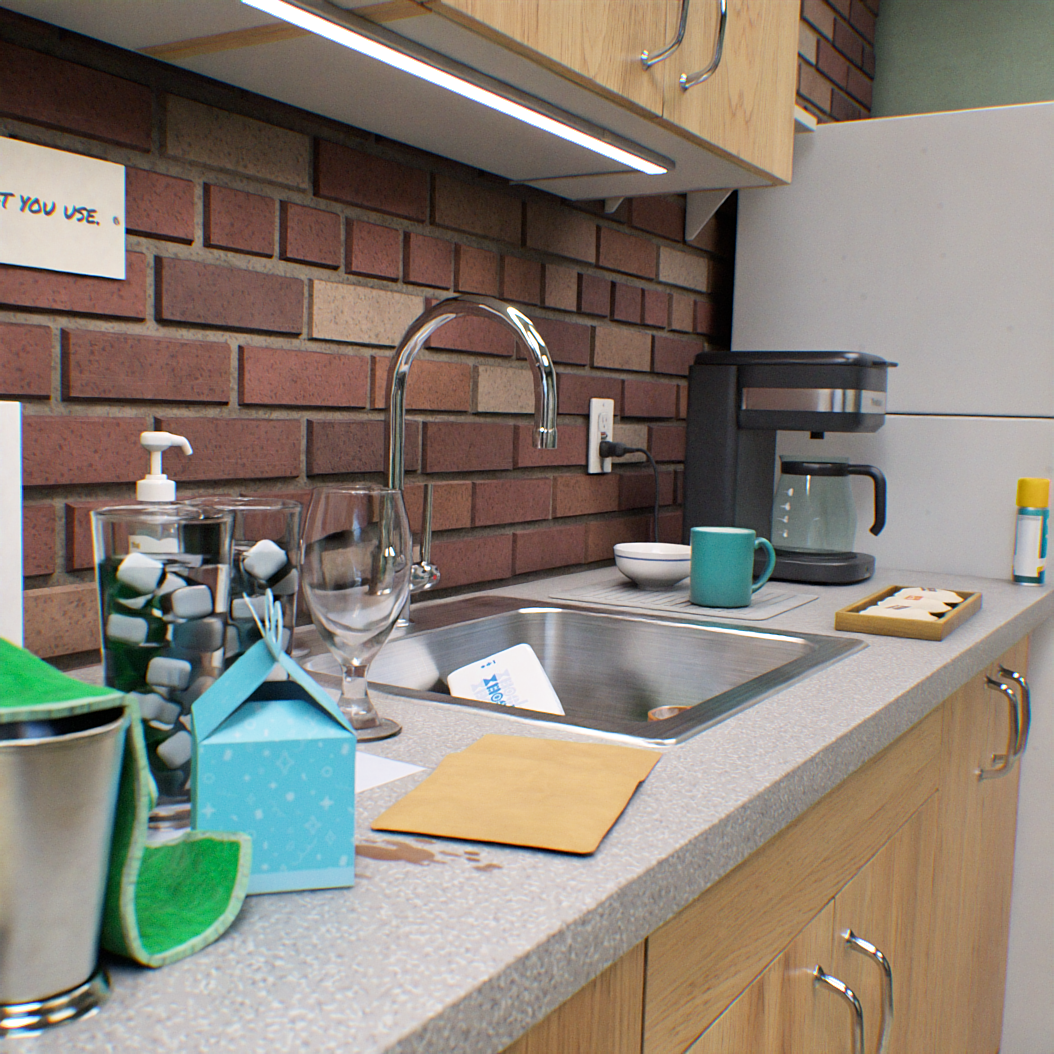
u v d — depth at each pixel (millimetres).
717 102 1391
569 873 642
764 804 806
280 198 1286
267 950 541
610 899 618
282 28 1011
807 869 1030
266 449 1286
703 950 841
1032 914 2000
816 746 910
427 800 730
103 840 480
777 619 1492
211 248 1209
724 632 1395
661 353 2087
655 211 2026
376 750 864
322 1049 458
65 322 1071
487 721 955
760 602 1604
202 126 1179
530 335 1226
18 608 871
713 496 1877
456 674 1344
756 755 880
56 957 469
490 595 1593
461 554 1610
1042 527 1869
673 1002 802
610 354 1928
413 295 1490
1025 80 2829
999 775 1641
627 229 1962
